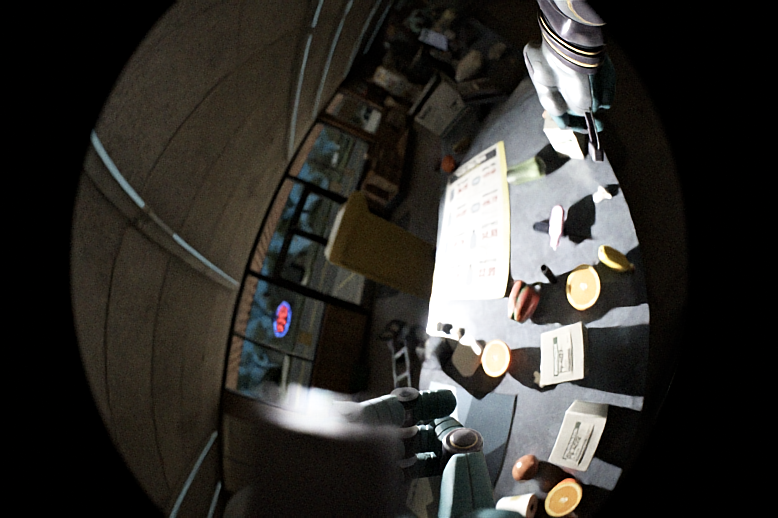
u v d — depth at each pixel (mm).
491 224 560
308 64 2029
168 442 563
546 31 55
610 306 179
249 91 1164
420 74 1195
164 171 603
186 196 943
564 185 325
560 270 317
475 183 673
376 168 3808
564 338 208
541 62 103
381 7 3170
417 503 386
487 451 315
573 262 286
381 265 2066
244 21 492
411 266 2202
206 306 1716
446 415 136
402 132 5069
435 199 2914
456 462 93
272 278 3319
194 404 1311
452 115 888
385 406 134
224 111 977
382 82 4832
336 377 3377
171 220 830
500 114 578
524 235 437
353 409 128
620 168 476
